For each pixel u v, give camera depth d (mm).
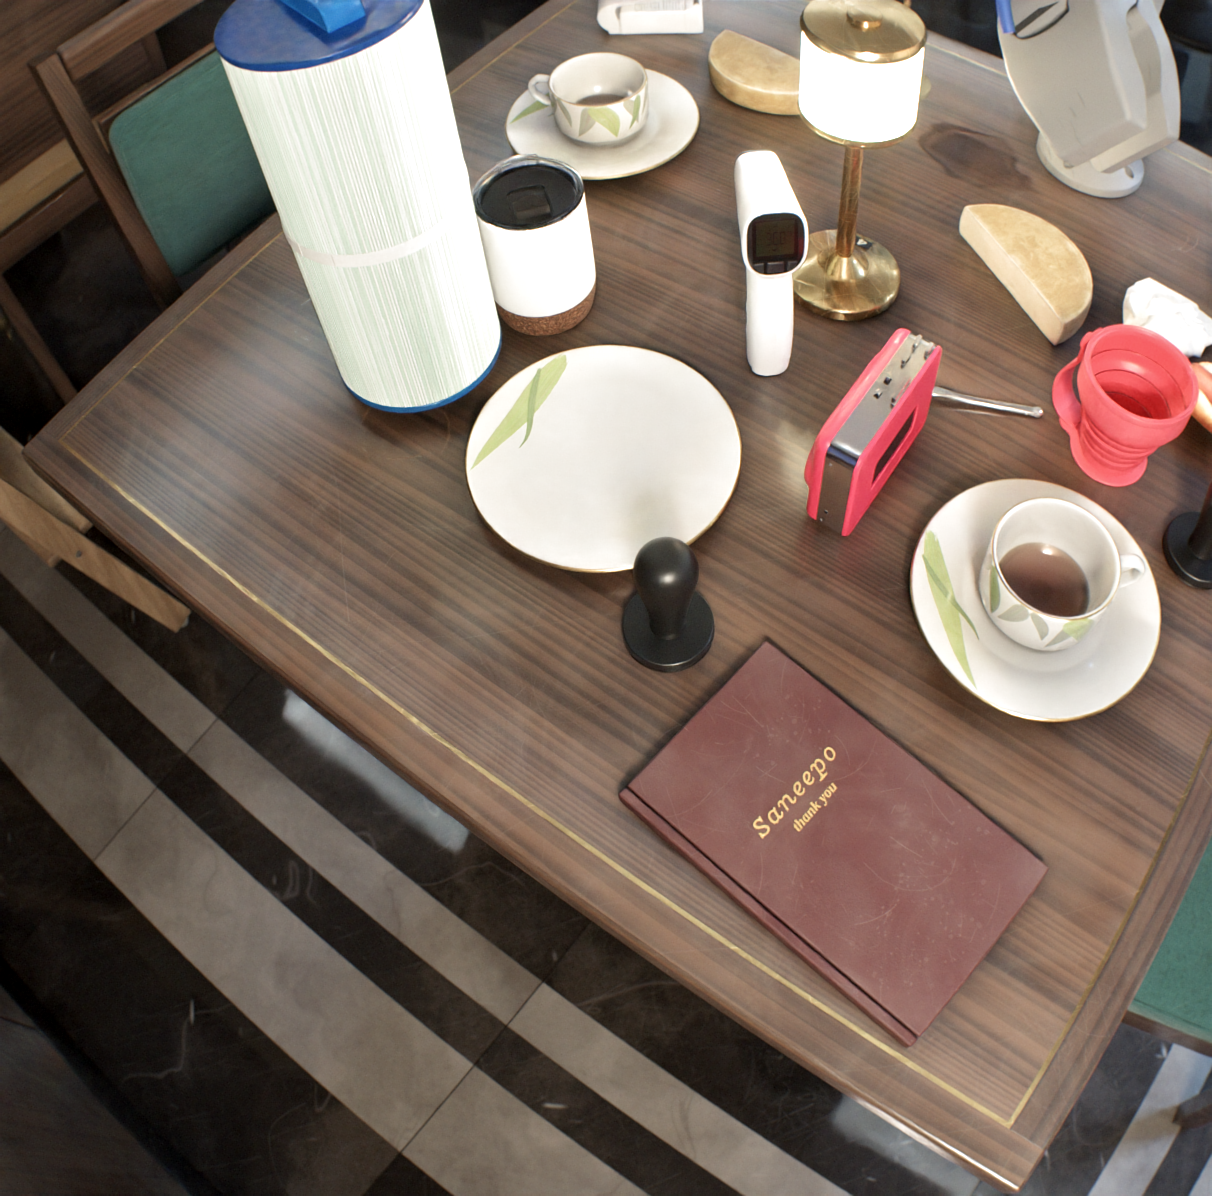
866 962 567
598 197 911
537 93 939
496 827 648
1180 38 2145
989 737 634
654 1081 1234
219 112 1096
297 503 786
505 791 659
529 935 1347
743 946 593
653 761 644
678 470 748
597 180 923
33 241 1576
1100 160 555
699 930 601
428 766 673
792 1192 1140
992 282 816
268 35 553
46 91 986
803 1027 565
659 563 619
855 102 643
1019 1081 528
